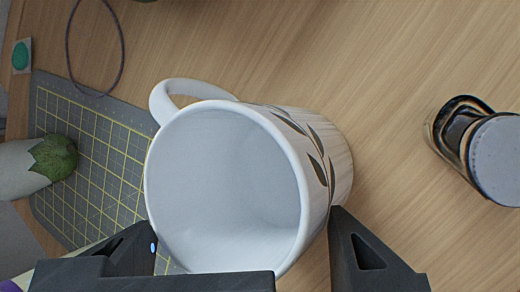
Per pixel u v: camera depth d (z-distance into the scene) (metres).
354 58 0.149
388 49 0.135
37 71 0.324
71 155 0.308
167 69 0.225
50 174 0.302
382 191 0.168
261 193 0.211
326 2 0.143
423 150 0.145
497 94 0.108
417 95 0.136
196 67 0.211
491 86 0.109
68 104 0.309
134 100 0.257
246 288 0.089
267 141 0.194
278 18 0.163
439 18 0.111
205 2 0.185
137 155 0.274
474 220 0.139
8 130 0.425
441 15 0.110
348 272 0.111
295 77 0.174
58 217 0.404
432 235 0.157
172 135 0.138
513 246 0.127
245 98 0.199
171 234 0.161
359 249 0.123
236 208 0.202
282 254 0.153
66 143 0.303
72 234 0.395
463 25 0.105
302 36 0.160
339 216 0.126
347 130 0.168
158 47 0.222
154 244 0.156
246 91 0.196
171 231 0.161
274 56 0.175
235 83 0.199
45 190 0.402
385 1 0.124
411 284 0.102
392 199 0.166
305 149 0.111
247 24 0.176
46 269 0.110
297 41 0.163
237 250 0.173
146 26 0.220
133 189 0.294
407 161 0.153
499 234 0.131
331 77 0.161
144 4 0.212
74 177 0.348
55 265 0.110
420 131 0.142
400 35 0.128
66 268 0.108
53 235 0.432
